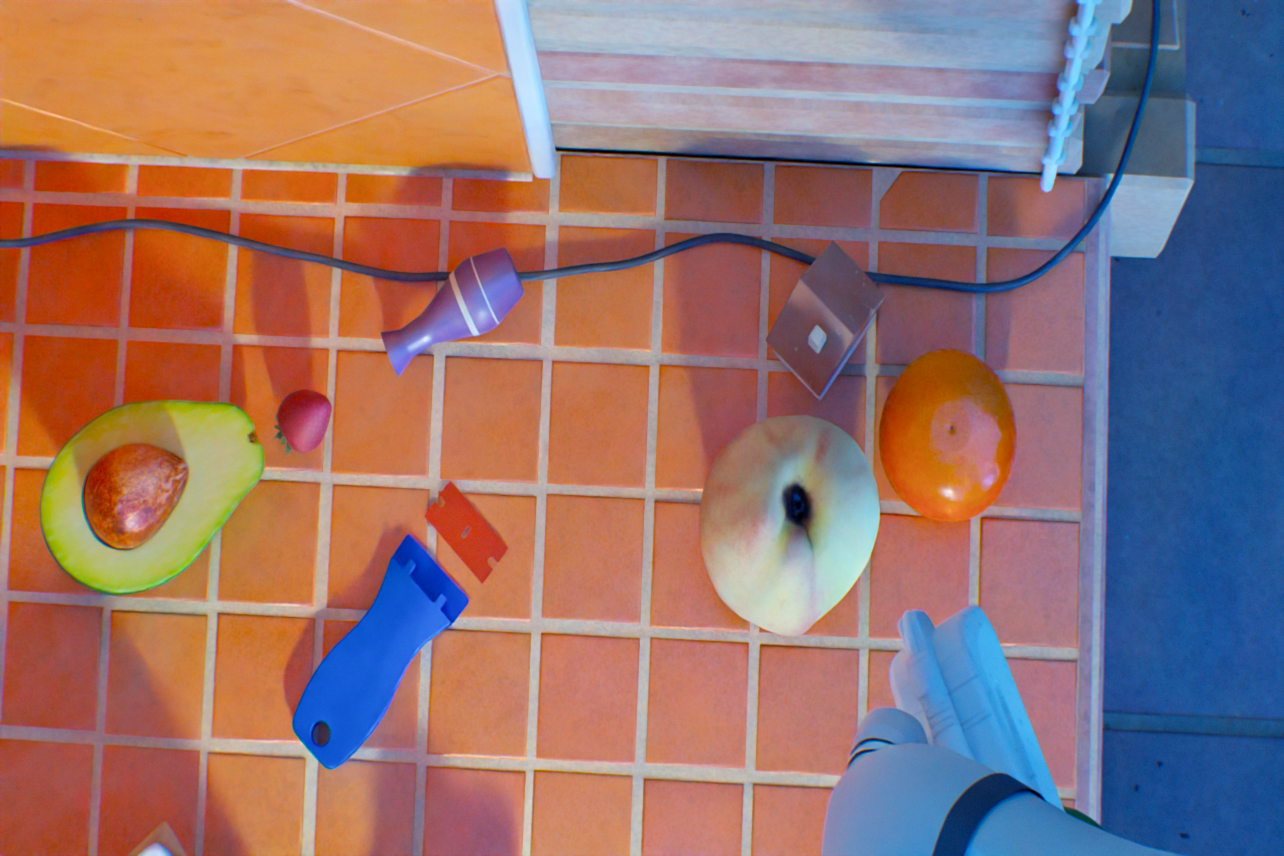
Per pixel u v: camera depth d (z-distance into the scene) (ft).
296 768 4.885
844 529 4.683
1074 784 4.834
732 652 4.885
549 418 4.951
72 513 4.811
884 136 4.864
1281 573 7.921
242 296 4.998
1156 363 8.012
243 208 5.021
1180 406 7.993
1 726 4.917
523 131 4.806
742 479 4.691
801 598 4.687
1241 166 8.077
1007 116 4.700
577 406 4.950
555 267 4.986
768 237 4.978
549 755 4.873
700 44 4.483
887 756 3.294
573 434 4.944
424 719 4.891
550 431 4.946
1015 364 4.930
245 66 4.568
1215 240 8.051
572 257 4.985
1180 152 4.996
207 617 4.928
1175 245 8.054
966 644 3.957
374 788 4.877
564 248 4.988
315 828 4.872
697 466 4.928
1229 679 7.888
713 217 4.984
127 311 5.004
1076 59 4.346
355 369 4.973
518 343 4.969
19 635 4.934
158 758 4.897
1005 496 4.901
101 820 4.887
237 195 5.024
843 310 4.785
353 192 5.014
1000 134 4.771
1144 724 7.884
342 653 4.886
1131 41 5.036
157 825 4.882
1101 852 3.171
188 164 5.029
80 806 4.891
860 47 4.448
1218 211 8.062
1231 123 8.093
